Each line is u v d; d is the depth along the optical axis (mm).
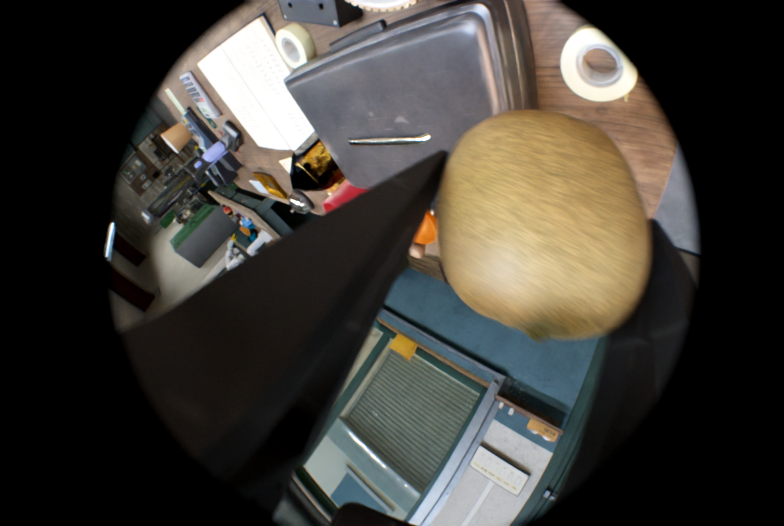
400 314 2038
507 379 1508
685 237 1019
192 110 768
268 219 2596
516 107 170
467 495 1220
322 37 282
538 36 172
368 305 56
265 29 301
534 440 1271
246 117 552
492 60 141
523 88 170
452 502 1220
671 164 178
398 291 2174
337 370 55
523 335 1625
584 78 166
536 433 1239
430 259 1856
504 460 1236
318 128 299
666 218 1034
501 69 144
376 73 190
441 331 1839
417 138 215
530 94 187
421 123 207
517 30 147
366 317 56
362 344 62
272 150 656
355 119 249
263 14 287
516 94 164
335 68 209
